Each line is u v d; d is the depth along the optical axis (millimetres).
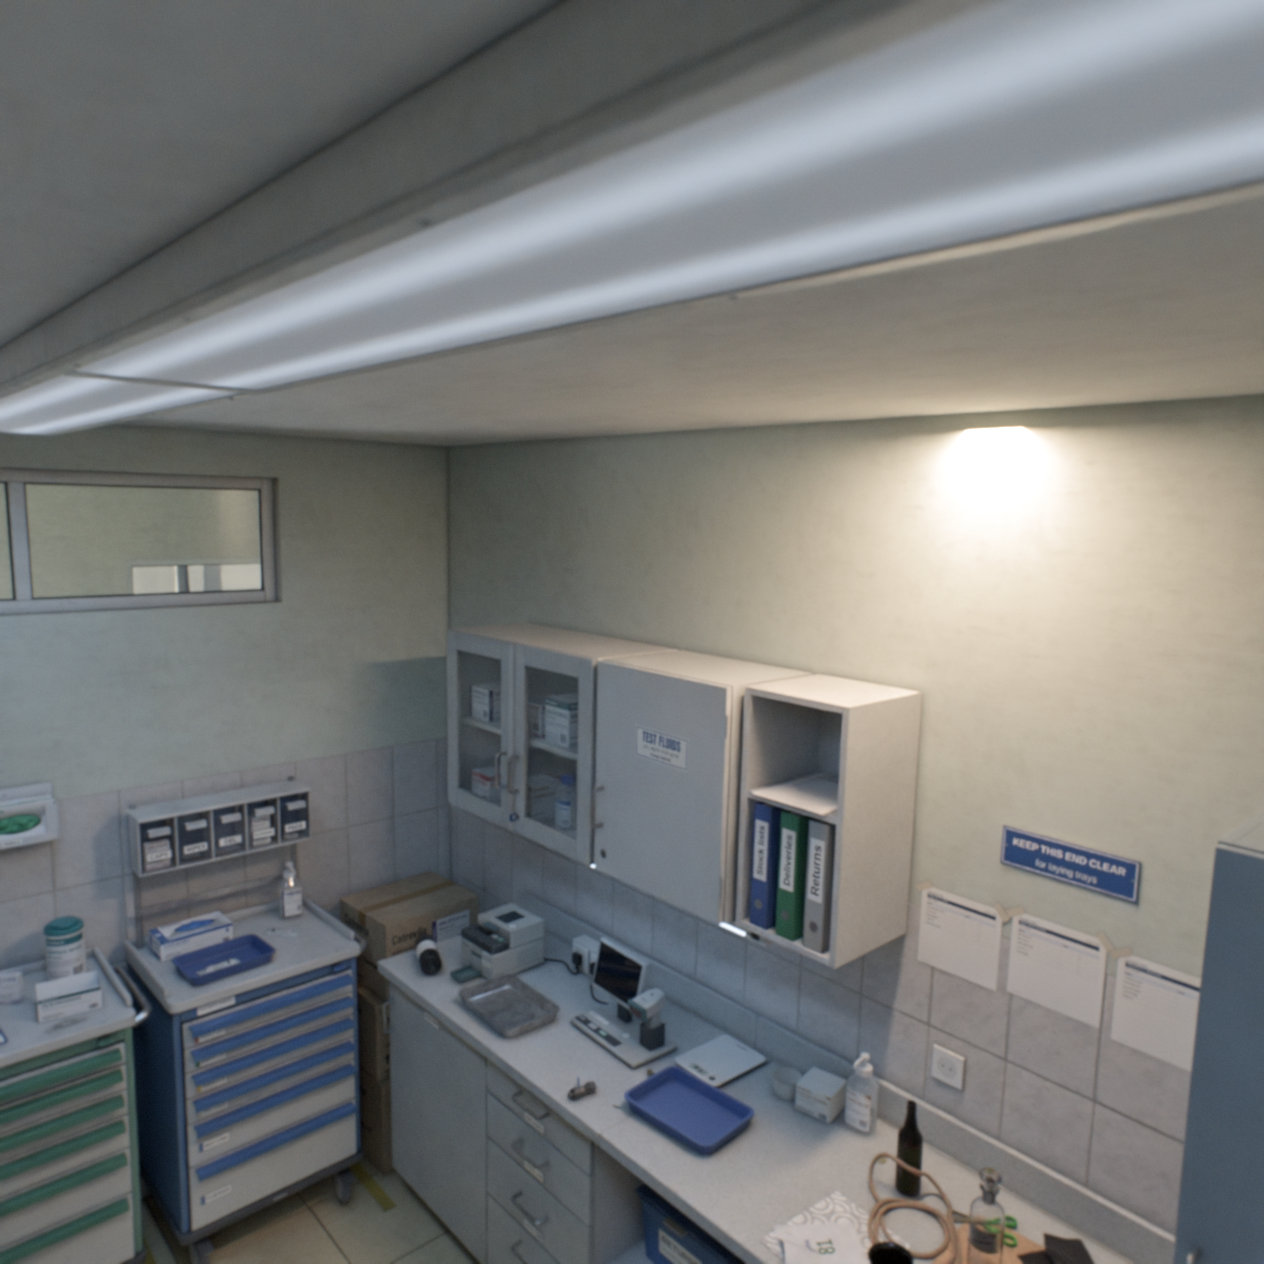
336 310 849
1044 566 2080
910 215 545
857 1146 2382
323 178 635
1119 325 1162
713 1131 2423
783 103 399
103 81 546
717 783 2390
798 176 485
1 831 2896
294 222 674
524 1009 2996
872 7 323
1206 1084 1428
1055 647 2076
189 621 3263
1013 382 1671
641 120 413
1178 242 813
